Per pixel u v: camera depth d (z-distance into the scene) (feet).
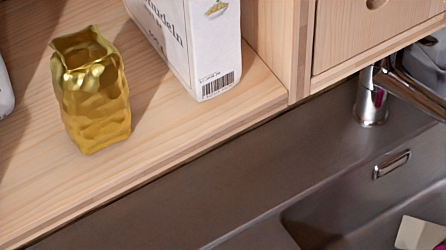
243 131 4.470
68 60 2.114
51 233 4.169
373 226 4.882
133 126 2.427
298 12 2.266
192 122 2.437
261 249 4.161
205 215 4.221
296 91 2.518
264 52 2.521
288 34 2.333
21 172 2.346
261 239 4.188
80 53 2.121
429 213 4.937
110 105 2.243
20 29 2.602
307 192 4.307
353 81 4.645
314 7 2.288
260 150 4.415
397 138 4.465
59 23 2.615
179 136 2.413
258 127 4.488
